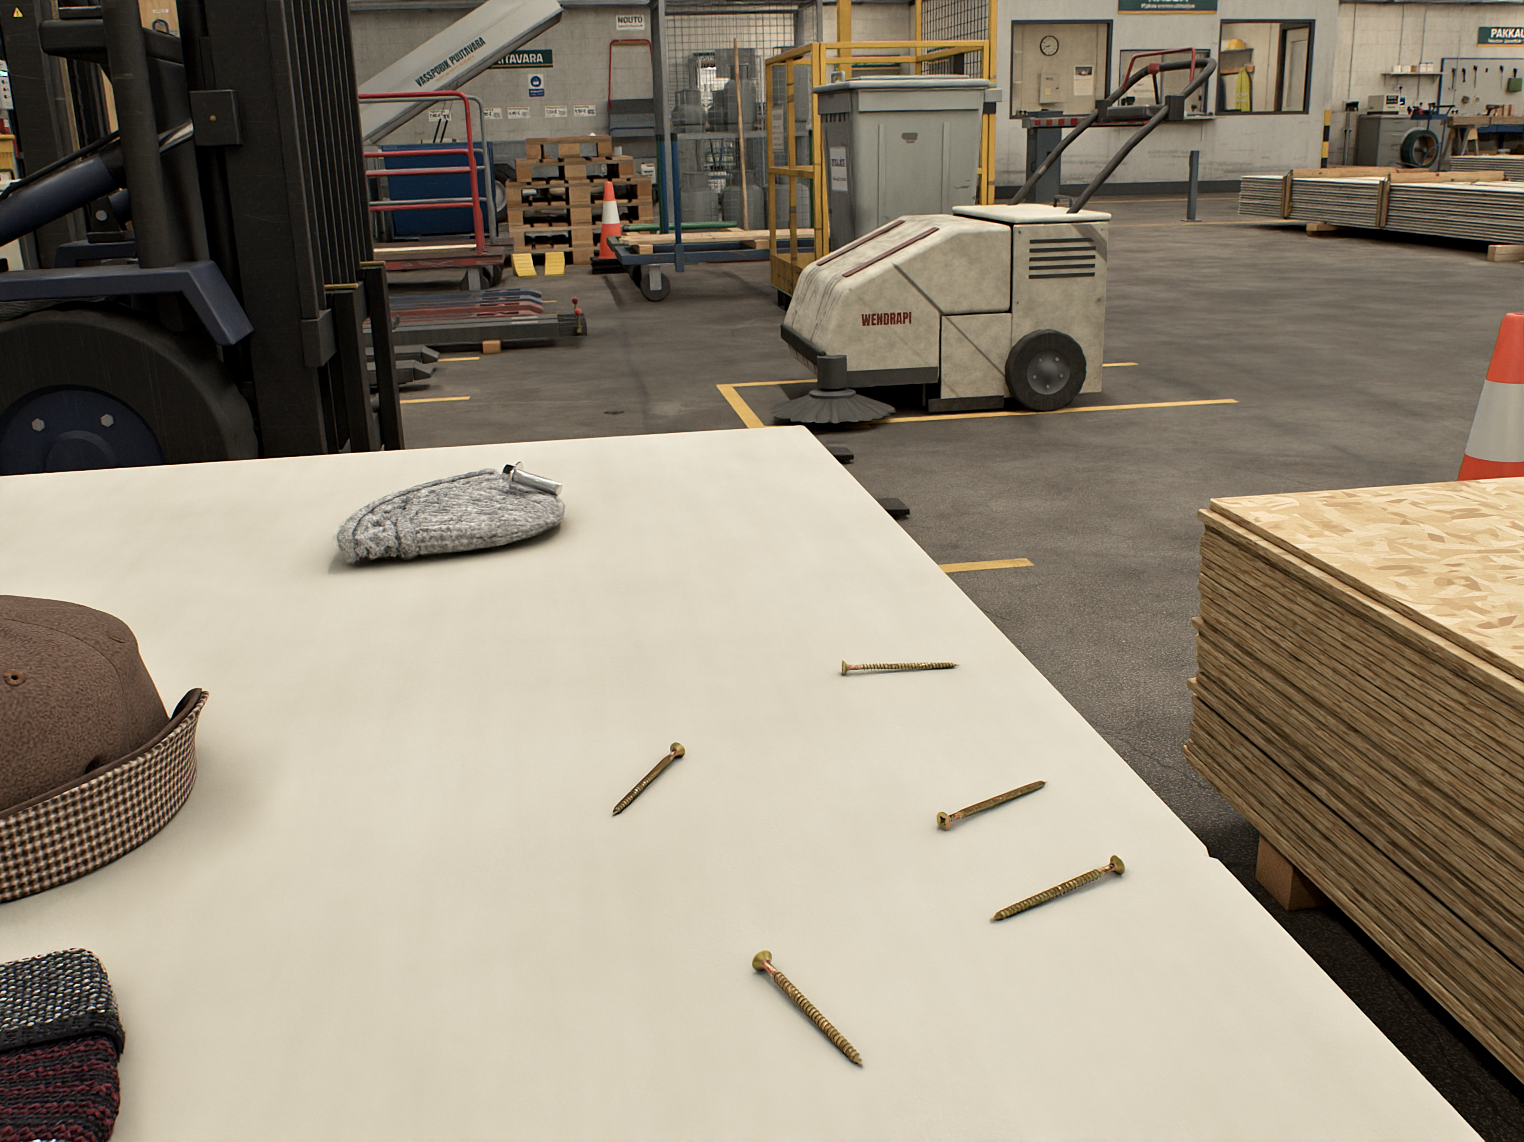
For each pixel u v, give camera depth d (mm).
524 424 4204
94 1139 423
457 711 774
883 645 856
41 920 571
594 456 1386
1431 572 1315
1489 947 1138
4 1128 419
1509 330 2405
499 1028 495
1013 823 632
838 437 3898
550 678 818
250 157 2562
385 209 7766
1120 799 651
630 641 875
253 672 840
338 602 965
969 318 4098
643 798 666
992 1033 485
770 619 907
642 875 597
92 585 1019
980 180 5901
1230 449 3630
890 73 19496
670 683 806
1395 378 4573
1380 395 4295
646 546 1077
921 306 4059
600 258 8853
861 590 959
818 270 4433
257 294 2638
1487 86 20965
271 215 2599
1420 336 5454
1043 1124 439
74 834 598
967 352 4128
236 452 2524
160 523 1186
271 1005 511
